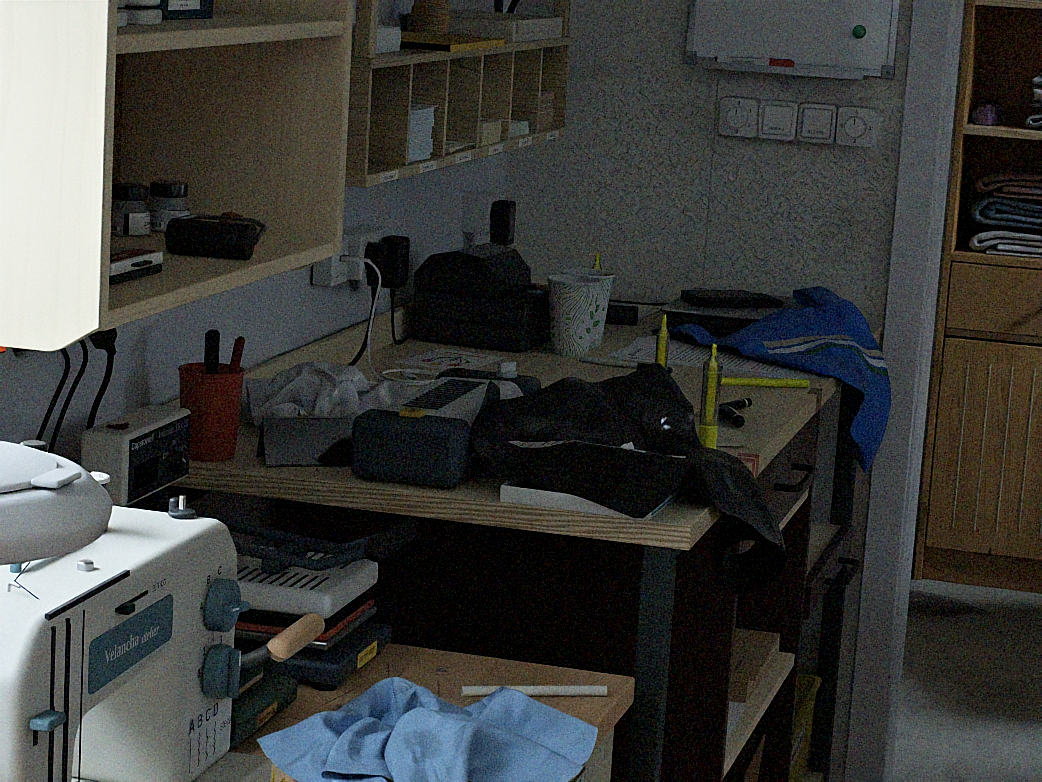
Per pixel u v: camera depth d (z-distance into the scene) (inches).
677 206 163.43
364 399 115.40
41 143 81.39
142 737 76.33
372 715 94.51
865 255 160.69
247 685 95.83
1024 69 241.49
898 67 158.17
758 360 143.84
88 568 70.94
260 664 96.21
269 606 99.54
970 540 237.79
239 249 96.12
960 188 235.63
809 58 159.09
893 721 168.57
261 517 128.23
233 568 78.95
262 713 93.67
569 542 123.24
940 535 238.47
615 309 151.27
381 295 143.28
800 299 158.29
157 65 104.44
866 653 164.52
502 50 136.59
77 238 81.61
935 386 236.25
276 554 100.74
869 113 157.83
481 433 109.24
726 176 162.25
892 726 168.27
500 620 124.88
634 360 142.14
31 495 50.48
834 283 161.52
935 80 157.22
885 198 159.75
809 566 150.38
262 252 99.14
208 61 103.81
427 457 106.85
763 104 159.76
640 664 105.50
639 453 106.14
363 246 133.94
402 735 90.69
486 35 139.85
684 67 161.80
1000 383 234.58
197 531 76.39
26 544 49.63
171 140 104.83
